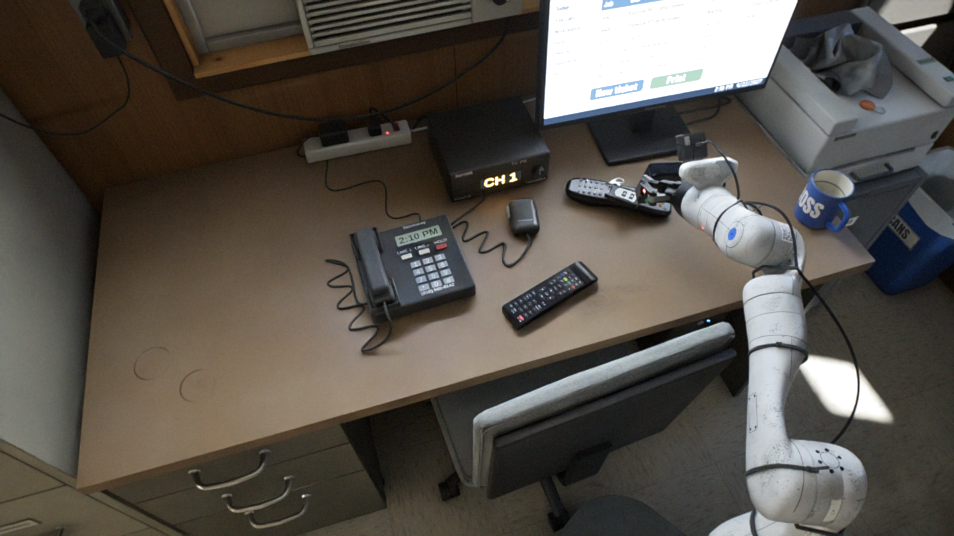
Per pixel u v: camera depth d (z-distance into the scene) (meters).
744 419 1.730
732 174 0.921
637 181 1.290
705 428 1.718
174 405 1.011
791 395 1.768
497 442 0.821
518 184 1.274
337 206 1.272
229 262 1.191
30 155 1.123
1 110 1.060
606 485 1.631
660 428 1.184
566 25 1.056
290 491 1.270
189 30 1.145
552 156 1.343
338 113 1.358
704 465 1.655
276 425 0.986
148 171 1.329
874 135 1.286
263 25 1.196
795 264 0.755
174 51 1.122
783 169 1.300
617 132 1.362
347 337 1.081
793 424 1.716
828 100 1.252
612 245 1.189
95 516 1.146
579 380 0.850
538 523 1.578
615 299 1.113
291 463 1.152
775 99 1.365
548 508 1.600
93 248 1.289
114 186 1.333
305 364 1.051
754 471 0.661
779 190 1.264
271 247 1.211
